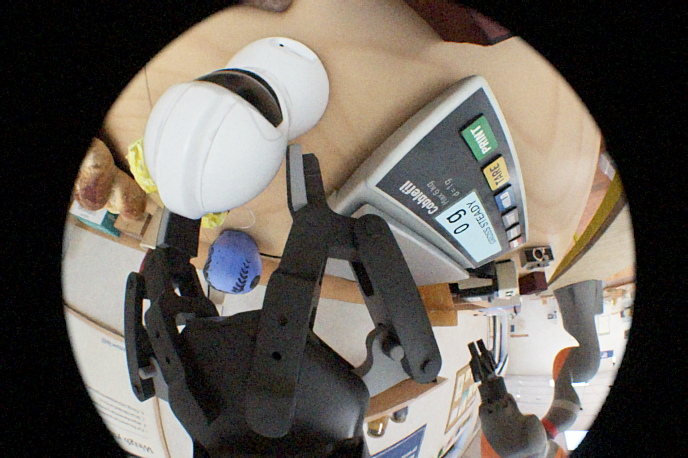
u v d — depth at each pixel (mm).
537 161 60
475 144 53
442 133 55
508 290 220
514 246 131
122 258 169
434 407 730
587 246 103
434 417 720
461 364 1010
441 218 108
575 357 194
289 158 53
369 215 50
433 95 54
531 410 1228
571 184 52
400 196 94
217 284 214
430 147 63
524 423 125
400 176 80
